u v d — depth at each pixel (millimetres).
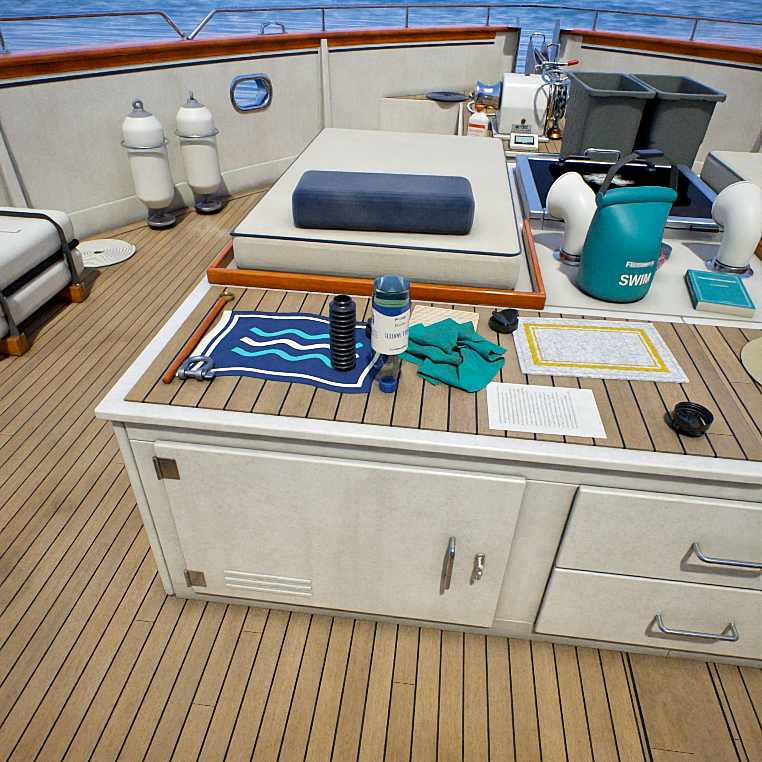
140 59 3086
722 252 1631
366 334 1309
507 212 1646
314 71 3917
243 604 1429
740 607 1198
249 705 1244
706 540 1098
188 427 1086
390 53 4210
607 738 1211
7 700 1238
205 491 1178
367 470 1092
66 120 2916
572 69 4668
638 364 1249
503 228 1546
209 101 3487
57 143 2923
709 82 4057
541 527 1154
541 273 1609
